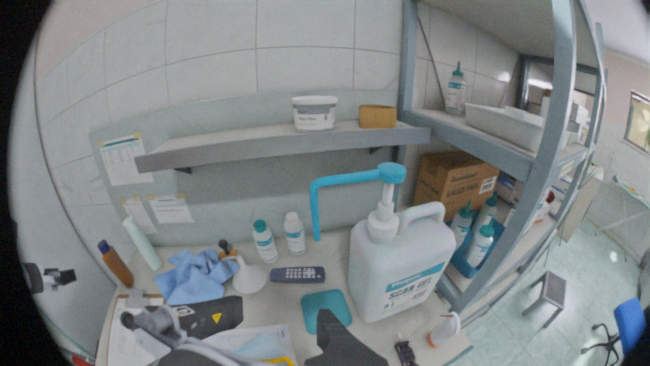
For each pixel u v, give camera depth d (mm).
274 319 361
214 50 353
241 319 126
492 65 611
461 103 529
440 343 269
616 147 1004
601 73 252
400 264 279
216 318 101
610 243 950
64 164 208
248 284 421
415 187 736
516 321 806
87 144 261
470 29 517
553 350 440
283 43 402
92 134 254
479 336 807
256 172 501
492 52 585
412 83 506
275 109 450
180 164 281
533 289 993
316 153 533
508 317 861
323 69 460
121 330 160
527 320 773
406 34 446
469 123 384
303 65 441
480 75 613
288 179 539
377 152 592
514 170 245
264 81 428
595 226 1359
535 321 734
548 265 1152
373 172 255
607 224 1134
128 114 314
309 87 470
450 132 380
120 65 248
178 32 294
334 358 70
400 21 453
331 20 408
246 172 491
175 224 473
